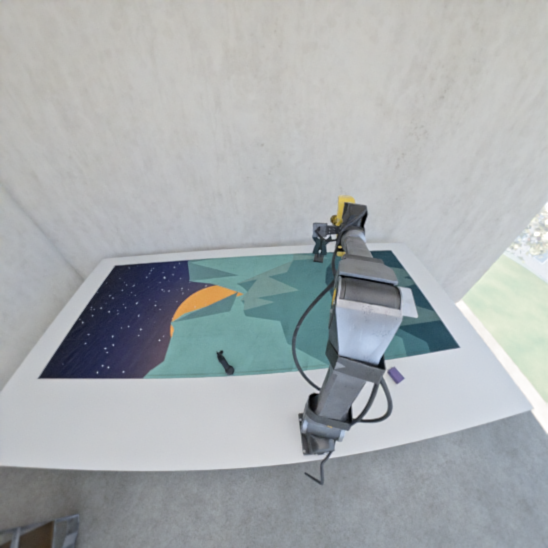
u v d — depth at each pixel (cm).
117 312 70.8
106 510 79.0
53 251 90.4
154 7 43.3
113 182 75.0
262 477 92.8
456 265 136.9
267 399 51.7
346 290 24.2
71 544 67.7
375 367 22.4
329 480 91.7
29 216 78.3
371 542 74.2
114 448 41.7
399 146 77.3
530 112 68.2
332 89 62.2
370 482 90.4
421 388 52.7
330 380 26.8
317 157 78.7
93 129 61.1
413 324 68.2
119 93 55.6
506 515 76.0
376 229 107.6
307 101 64.3
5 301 68.1
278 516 81.7
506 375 53.8
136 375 54.7
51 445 40.6
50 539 61.2
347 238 42.4
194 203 86.9
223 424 47.1
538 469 87.1
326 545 74.2
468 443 99.5
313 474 93.7
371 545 73.5
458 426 45.2
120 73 52.1
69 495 81.2
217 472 93.7
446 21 49.4
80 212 81.3
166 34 47.7
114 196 79.1
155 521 78.1
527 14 47.0
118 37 46.3
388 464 95.5
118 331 65.0
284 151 76.0
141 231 92.9
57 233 86.4
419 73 59.4
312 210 96.1
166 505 82.7
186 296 77.1
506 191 95.6
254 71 56.8
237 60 54.3
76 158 66.4
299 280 83.8
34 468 86.9
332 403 29.3
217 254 96.2
